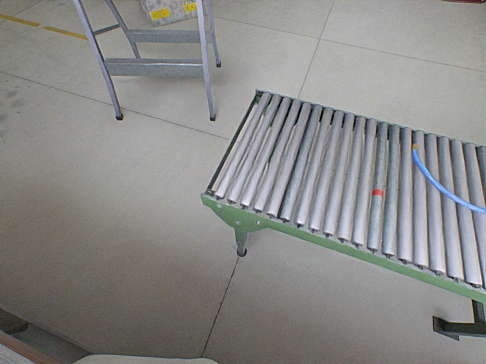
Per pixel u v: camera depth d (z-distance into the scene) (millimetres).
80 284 984
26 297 958
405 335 908
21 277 996
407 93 1638
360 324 924
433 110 1554
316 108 767
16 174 1254
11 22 2023
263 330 910
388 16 2192
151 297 963
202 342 887
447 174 642
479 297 523
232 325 917
